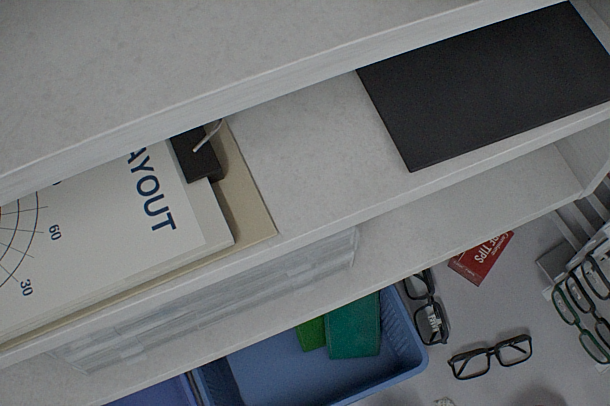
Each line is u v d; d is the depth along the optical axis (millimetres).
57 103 220
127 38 233
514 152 409
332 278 529
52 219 358
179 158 374
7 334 329
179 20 237
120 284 343
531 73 423
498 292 989
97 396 480
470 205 561
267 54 231
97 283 343
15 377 483
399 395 918
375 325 920
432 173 392
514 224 560
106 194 366
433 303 951
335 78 421
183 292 369
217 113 236
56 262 347
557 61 429
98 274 345
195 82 225
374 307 913
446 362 940
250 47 232
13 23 237
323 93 416
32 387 480
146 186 369
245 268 378
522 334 932
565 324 968
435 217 555
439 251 541
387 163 395
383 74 419
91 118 218
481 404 913
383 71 420
